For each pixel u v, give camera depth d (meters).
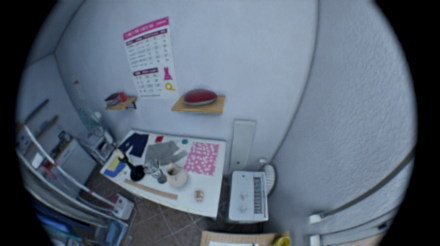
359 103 0.205
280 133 0.897
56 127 0.772
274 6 0.349
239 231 0.952
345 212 0.171
